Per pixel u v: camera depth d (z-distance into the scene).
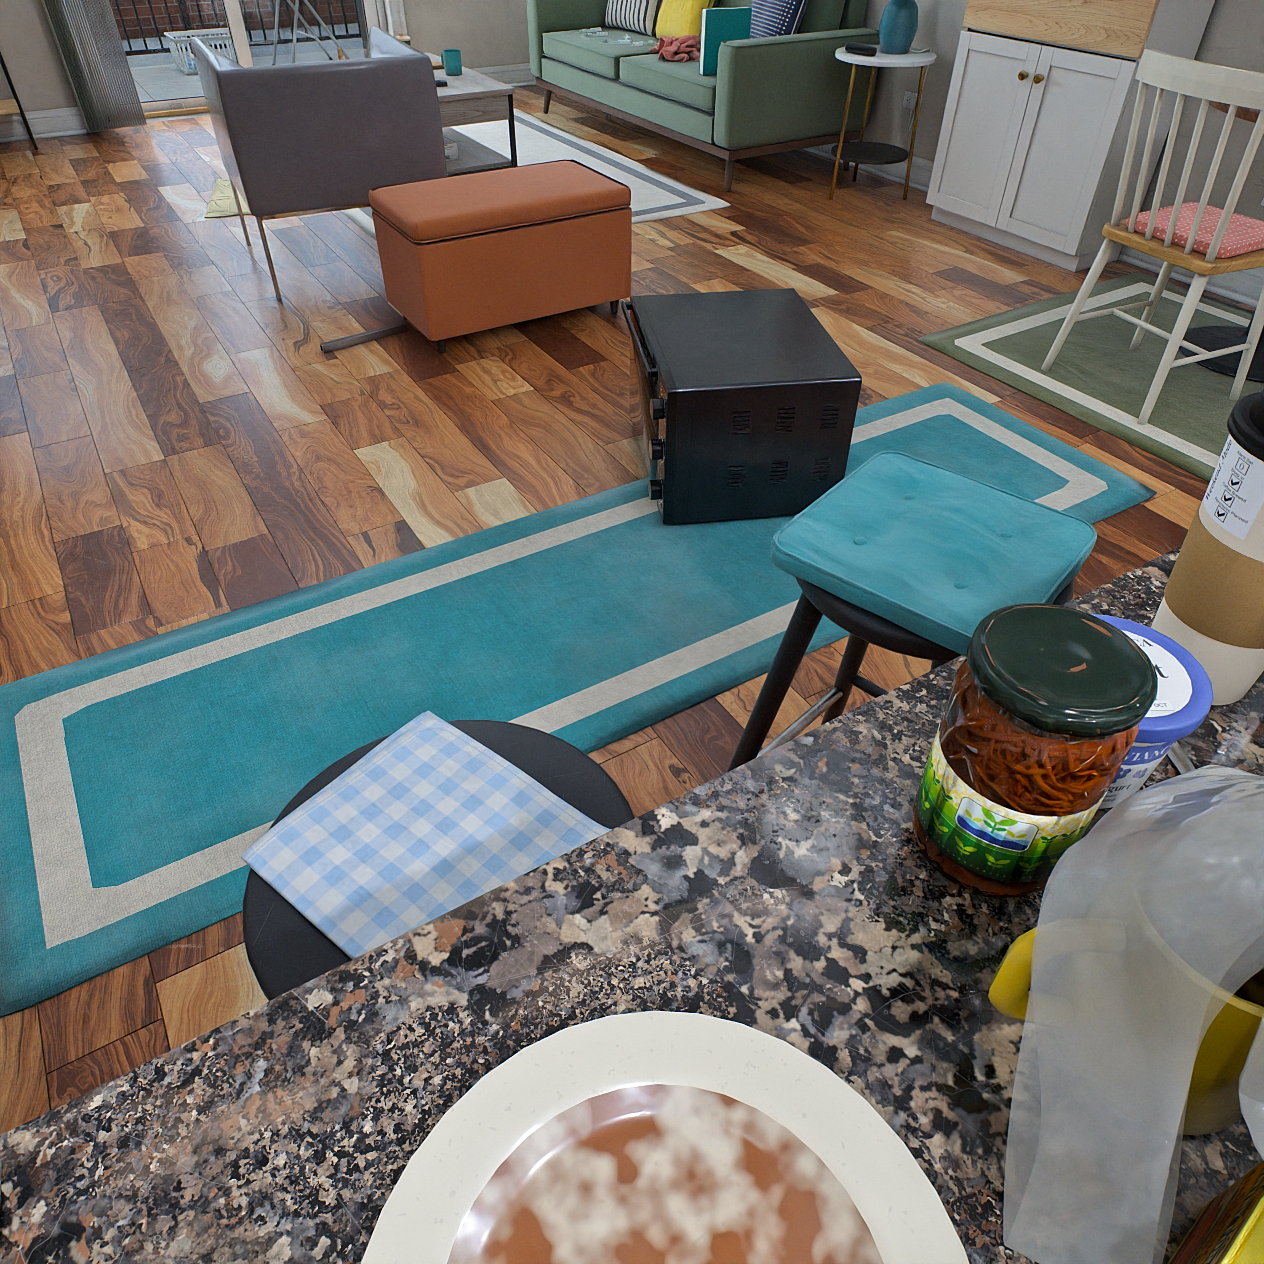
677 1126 0.333
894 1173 0.313
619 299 3.169
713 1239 0.306
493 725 0.861
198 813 1.559
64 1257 0.305
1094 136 3.309
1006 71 3.510
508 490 2.347
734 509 2.204
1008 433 2.597
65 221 3.933
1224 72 2.149
